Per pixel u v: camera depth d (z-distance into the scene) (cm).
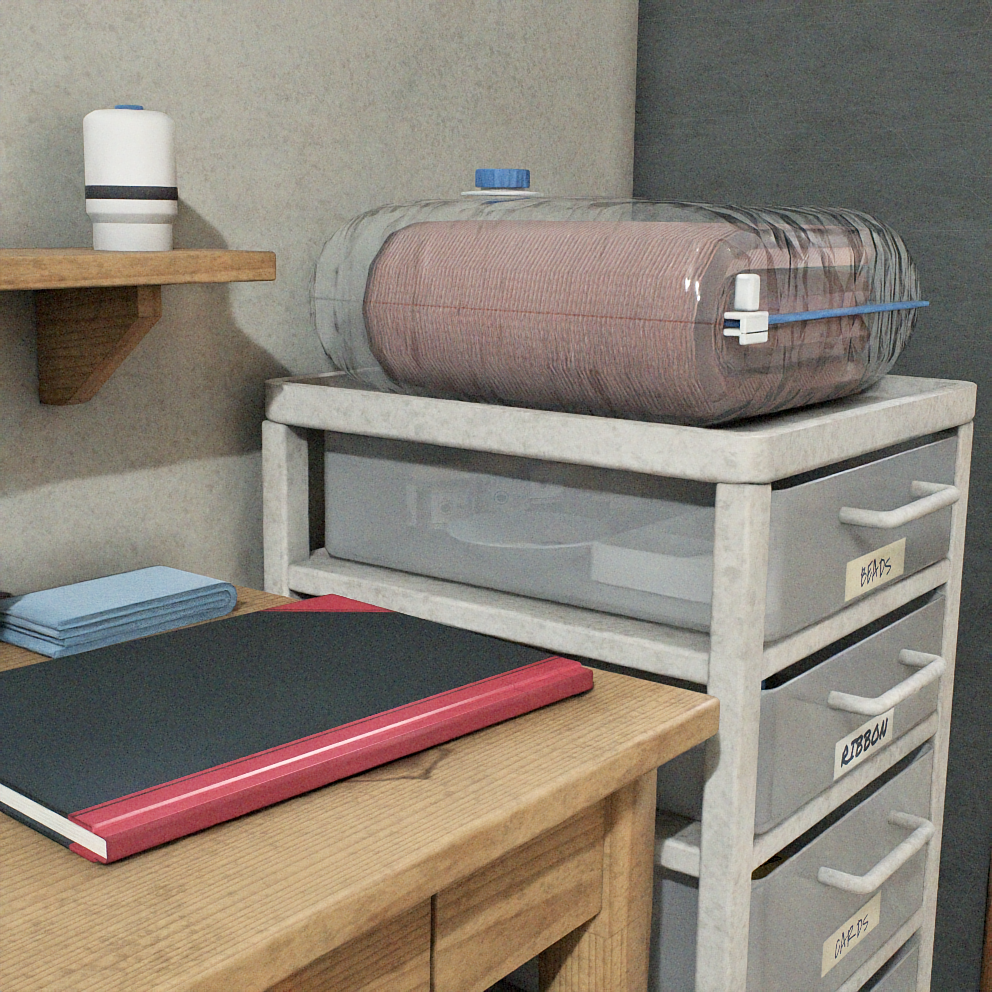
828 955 99.3
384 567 104.9
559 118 133.7
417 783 66.0
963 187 125.5
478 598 96.8
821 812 96.3
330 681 75.3
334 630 84.4
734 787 85.0
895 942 111.5
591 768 68.6
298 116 107.2
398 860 58.2
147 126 85.5
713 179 139.7
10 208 88.8
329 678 75.7
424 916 64.3
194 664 77.7
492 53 124.6
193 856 58.2
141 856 58.2
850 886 94.7
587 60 136.1
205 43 99.4
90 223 93.6
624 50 140.9
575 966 78.6
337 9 109.1
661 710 76.3
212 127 100.8
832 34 130.6
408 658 79.3
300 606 89.4
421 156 118.8
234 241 103.7
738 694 84.0
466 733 71.5
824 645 93.3
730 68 137.0
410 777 66.5
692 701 77.8
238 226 103.8
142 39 95.1
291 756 64.8
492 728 73.2
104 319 87.0
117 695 72.6
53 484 93.8
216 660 78.5
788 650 88.8
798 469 85.4
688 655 86.0
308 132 108.2
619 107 141.4
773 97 134.8
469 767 68.0
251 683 74.7
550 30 130.9
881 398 112.4
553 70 132.0
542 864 71.6
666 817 92.0
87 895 54.8
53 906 53.9
